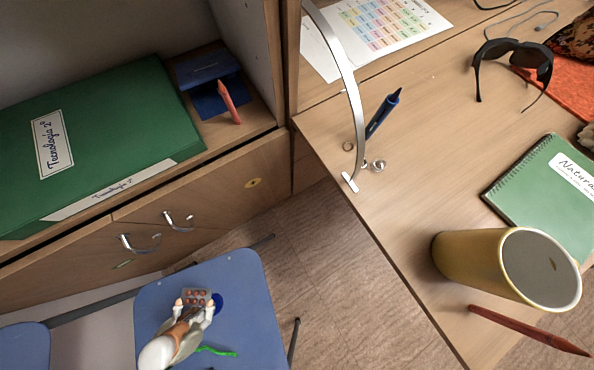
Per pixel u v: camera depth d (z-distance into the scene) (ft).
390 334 2.773
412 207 0.941
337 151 1.042
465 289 0.822
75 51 1.038
